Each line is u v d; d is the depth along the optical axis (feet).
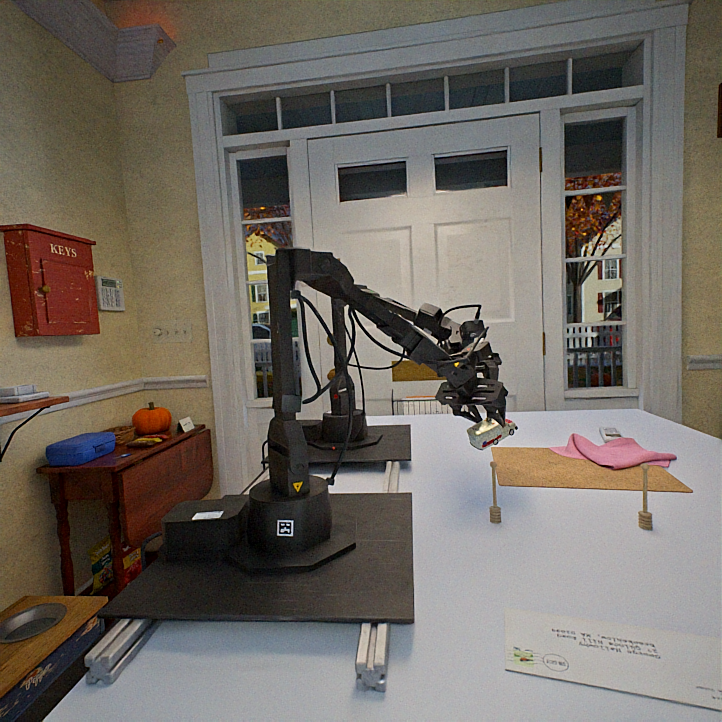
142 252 7.326
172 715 1.460
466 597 1.976
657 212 6.220
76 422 6.063
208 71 6.826
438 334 3.613
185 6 6.920
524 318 6.639
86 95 6.562
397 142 6.678
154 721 1.443
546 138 6.400
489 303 6.696
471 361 2.990
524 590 2.008
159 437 6.279
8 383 5.114
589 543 2.390
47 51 5.918
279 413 2.286
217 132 7.009
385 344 6.938
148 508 5.585
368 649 1.559
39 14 5.734
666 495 2.962
